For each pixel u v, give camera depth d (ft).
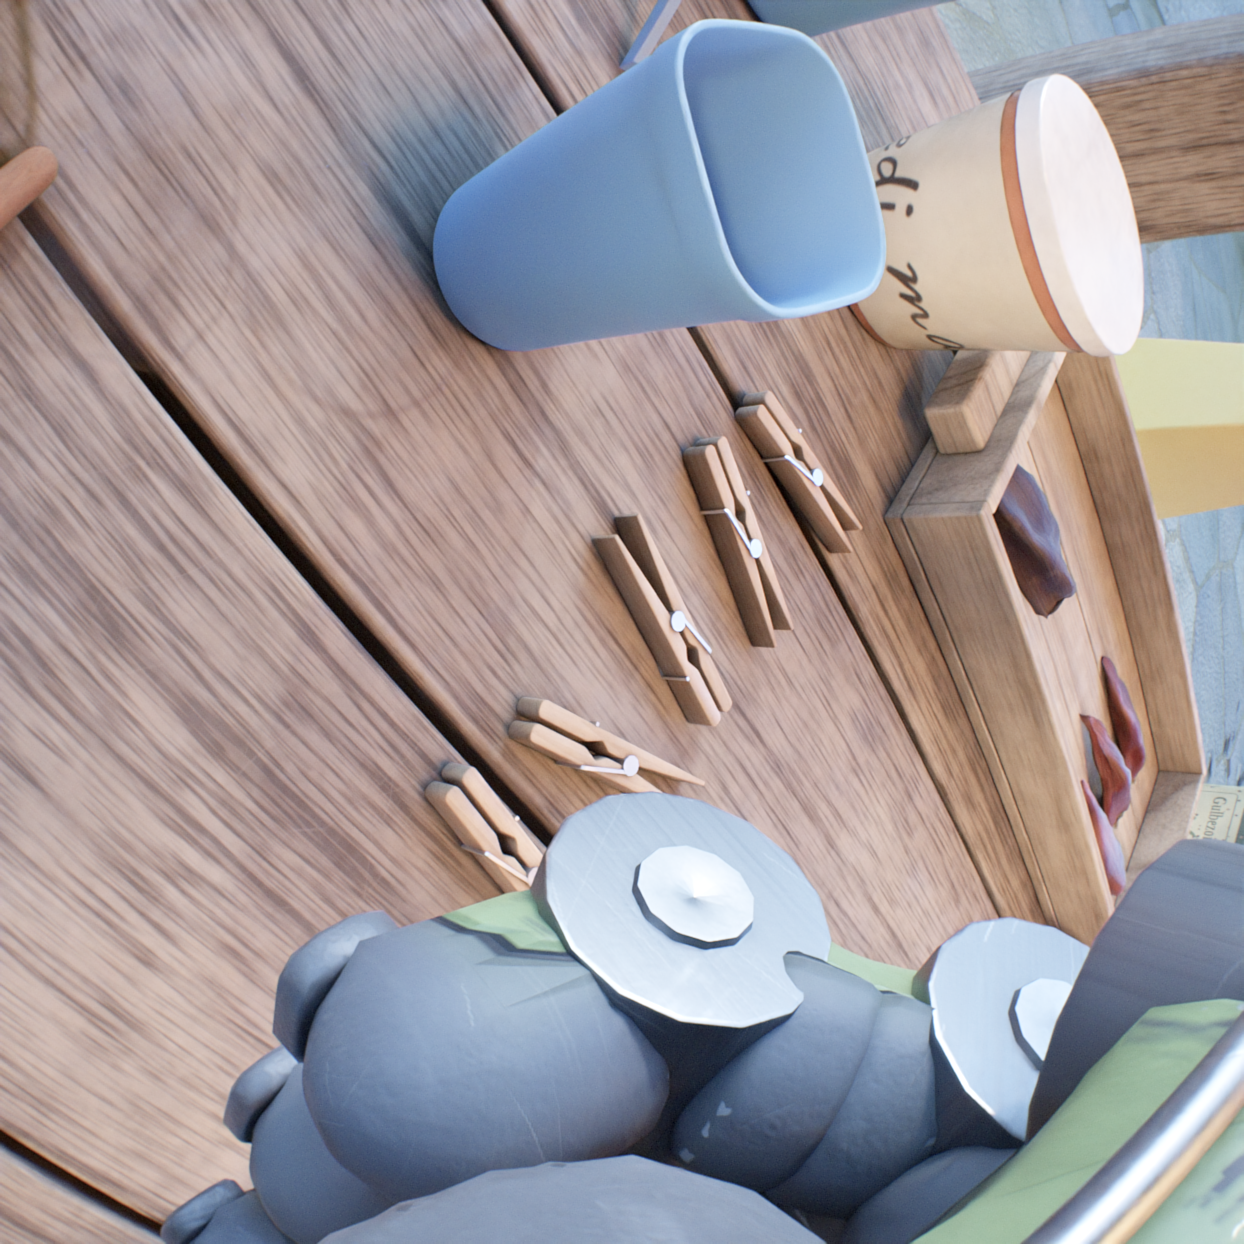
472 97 0.838
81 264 0.612
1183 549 11.368
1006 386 1.354
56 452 0.608
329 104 0.738
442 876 0.840
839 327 1.242
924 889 1.431
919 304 1.169
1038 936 0.173
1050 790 1.508
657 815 0.174
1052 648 1.683
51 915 0.604
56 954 0.605
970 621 1.352
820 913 0.166
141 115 0.627
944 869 1.474
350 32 0.745
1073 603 1.755
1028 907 1.730
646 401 1.001
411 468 0.813
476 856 0.857
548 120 0.901
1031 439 1.610
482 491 0.864
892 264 1.156
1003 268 1.046
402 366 0.803
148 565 0.660
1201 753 2.113
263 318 0.714
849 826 1.277
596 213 0.645
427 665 0.829
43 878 0.602
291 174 0.721
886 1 1.005
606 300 0.687
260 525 0.764
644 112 0.582
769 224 0.768
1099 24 10.203
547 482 0.915
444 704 0.843
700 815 0.178
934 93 1.456
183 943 0.675
